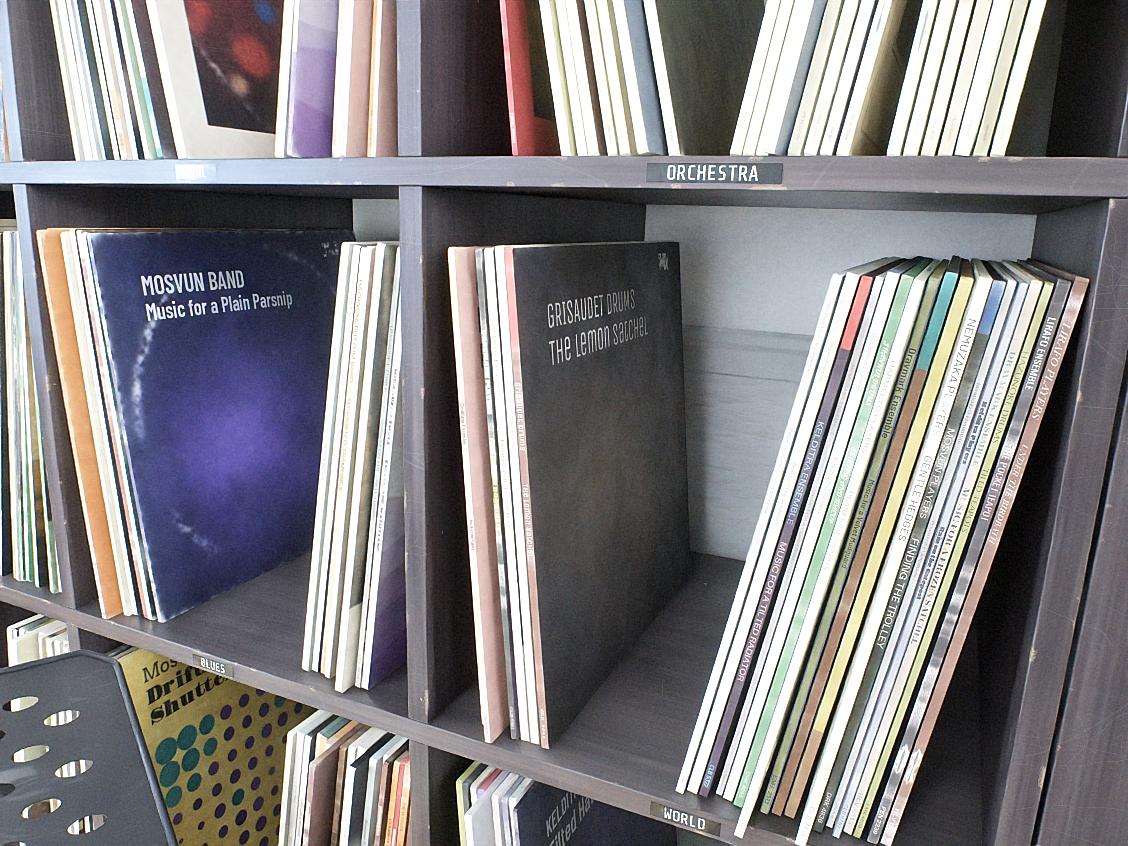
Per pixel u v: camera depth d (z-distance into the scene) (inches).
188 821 31.55
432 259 19.73
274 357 31.60
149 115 22.10
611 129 17.49
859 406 16.72
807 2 14.53
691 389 33.92
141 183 22.55
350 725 25.56
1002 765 17.11
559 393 21.18
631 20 16.12
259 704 34.64
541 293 20.12
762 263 32.25
